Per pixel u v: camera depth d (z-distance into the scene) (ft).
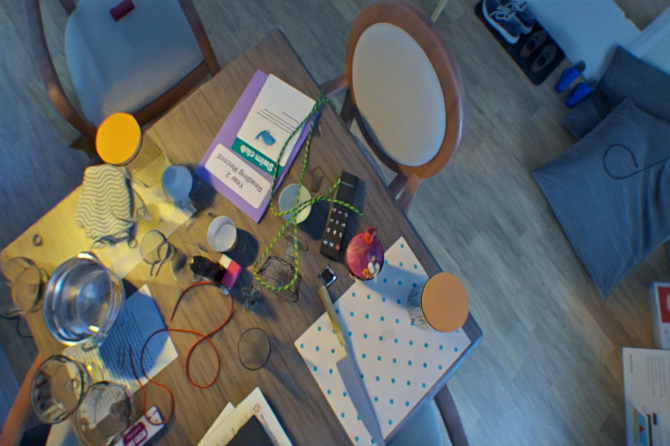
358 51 3.098
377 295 2.715
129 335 2.589
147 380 2.532
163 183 2.695
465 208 5.482
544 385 4.994
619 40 5.270
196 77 4.250
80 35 4.046
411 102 2.842
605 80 5.615
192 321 2.629
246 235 2.775
